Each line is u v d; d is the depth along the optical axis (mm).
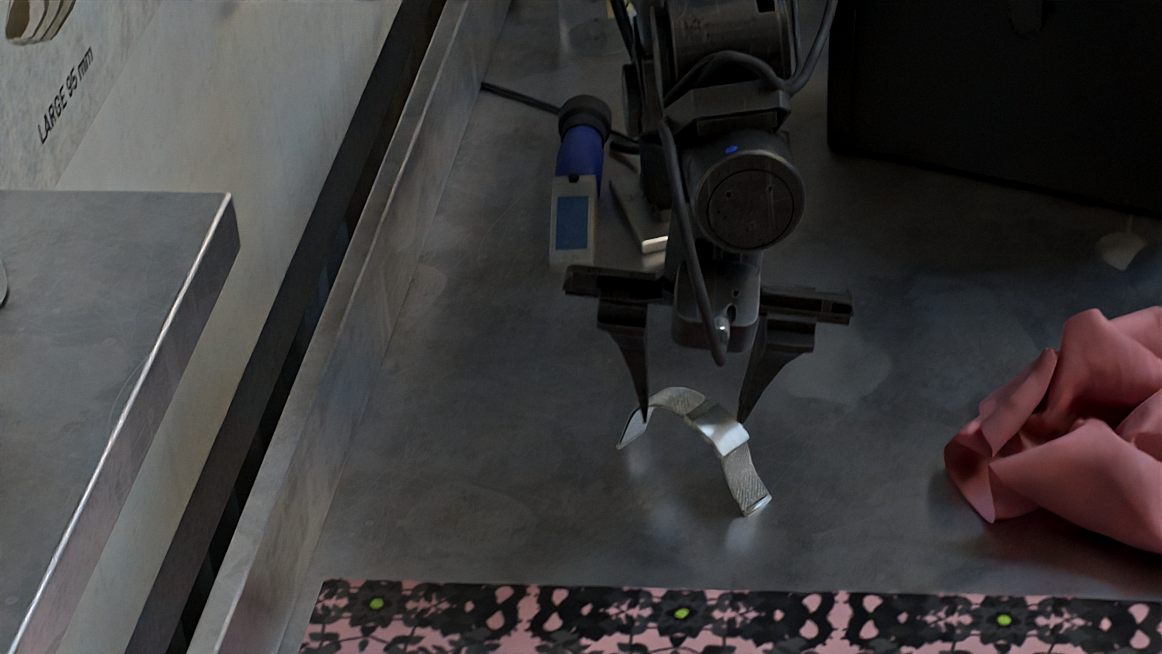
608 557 1647
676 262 1616
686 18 1539
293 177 1998
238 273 1869
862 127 1983
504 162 2031
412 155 1905
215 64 1811
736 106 1536
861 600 1593
